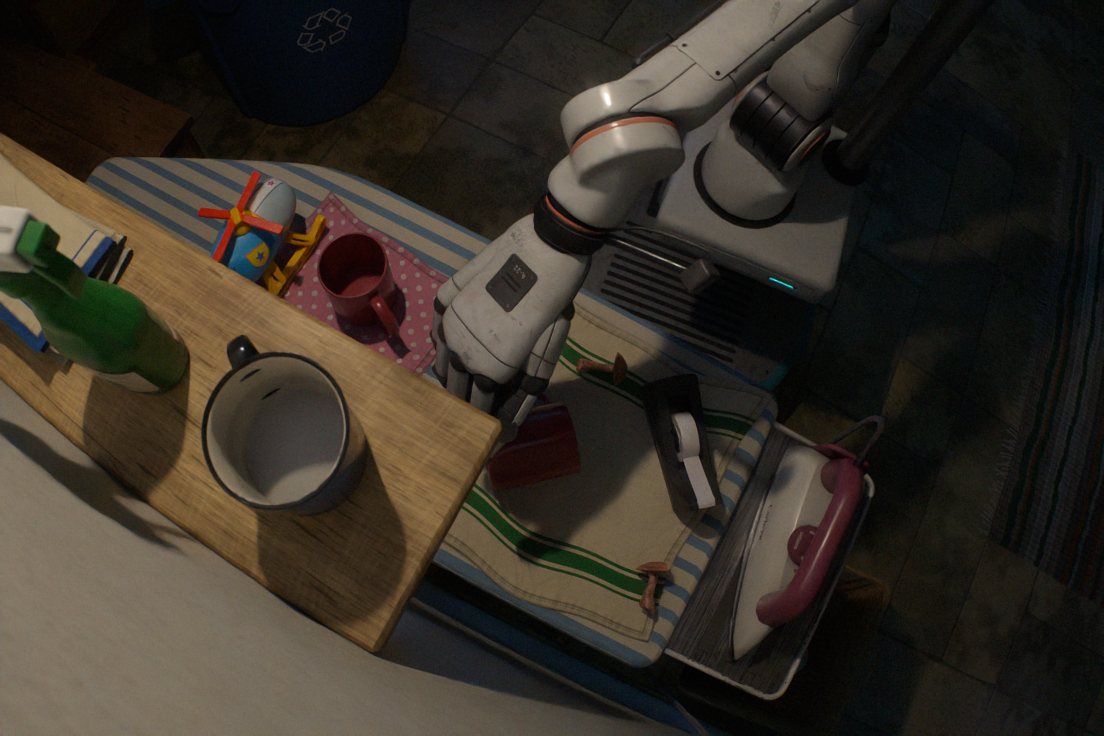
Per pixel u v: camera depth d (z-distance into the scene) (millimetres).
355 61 1736
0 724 100
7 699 111
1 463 266
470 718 404
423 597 1082
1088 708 1703
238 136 1889
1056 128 2210
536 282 607
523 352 623
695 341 1574
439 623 842
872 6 669
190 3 1361
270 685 254
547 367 641
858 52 769
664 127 529
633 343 903
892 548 1773
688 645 843
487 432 469
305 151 1892
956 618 1742
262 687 245
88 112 1292
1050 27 2379
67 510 285
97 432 443
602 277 1590
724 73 537
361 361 472
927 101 2144
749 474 883
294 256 871
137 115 1297
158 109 1304
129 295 380
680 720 1212
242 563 434
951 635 1732
